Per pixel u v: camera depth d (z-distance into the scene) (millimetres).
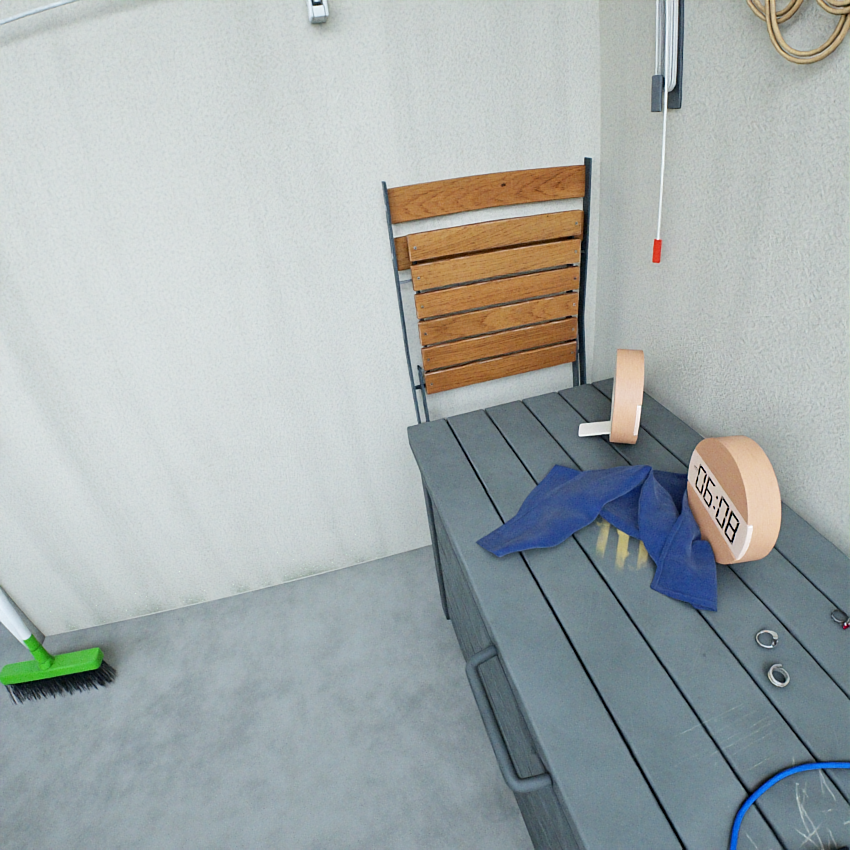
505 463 778
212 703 1013
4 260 745
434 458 810
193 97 717
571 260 989
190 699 1022
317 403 1064
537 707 447
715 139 651
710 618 500
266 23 690
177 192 784
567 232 954
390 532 1311
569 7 784
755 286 661
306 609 1223
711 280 746
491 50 797
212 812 810
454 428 879
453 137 861
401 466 1209
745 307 690
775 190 579
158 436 999
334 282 943
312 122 788
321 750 912
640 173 842
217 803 825
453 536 658
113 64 654
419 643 1110
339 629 1163
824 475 610
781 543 568
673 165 754
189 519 1123
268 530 1201
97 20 614
